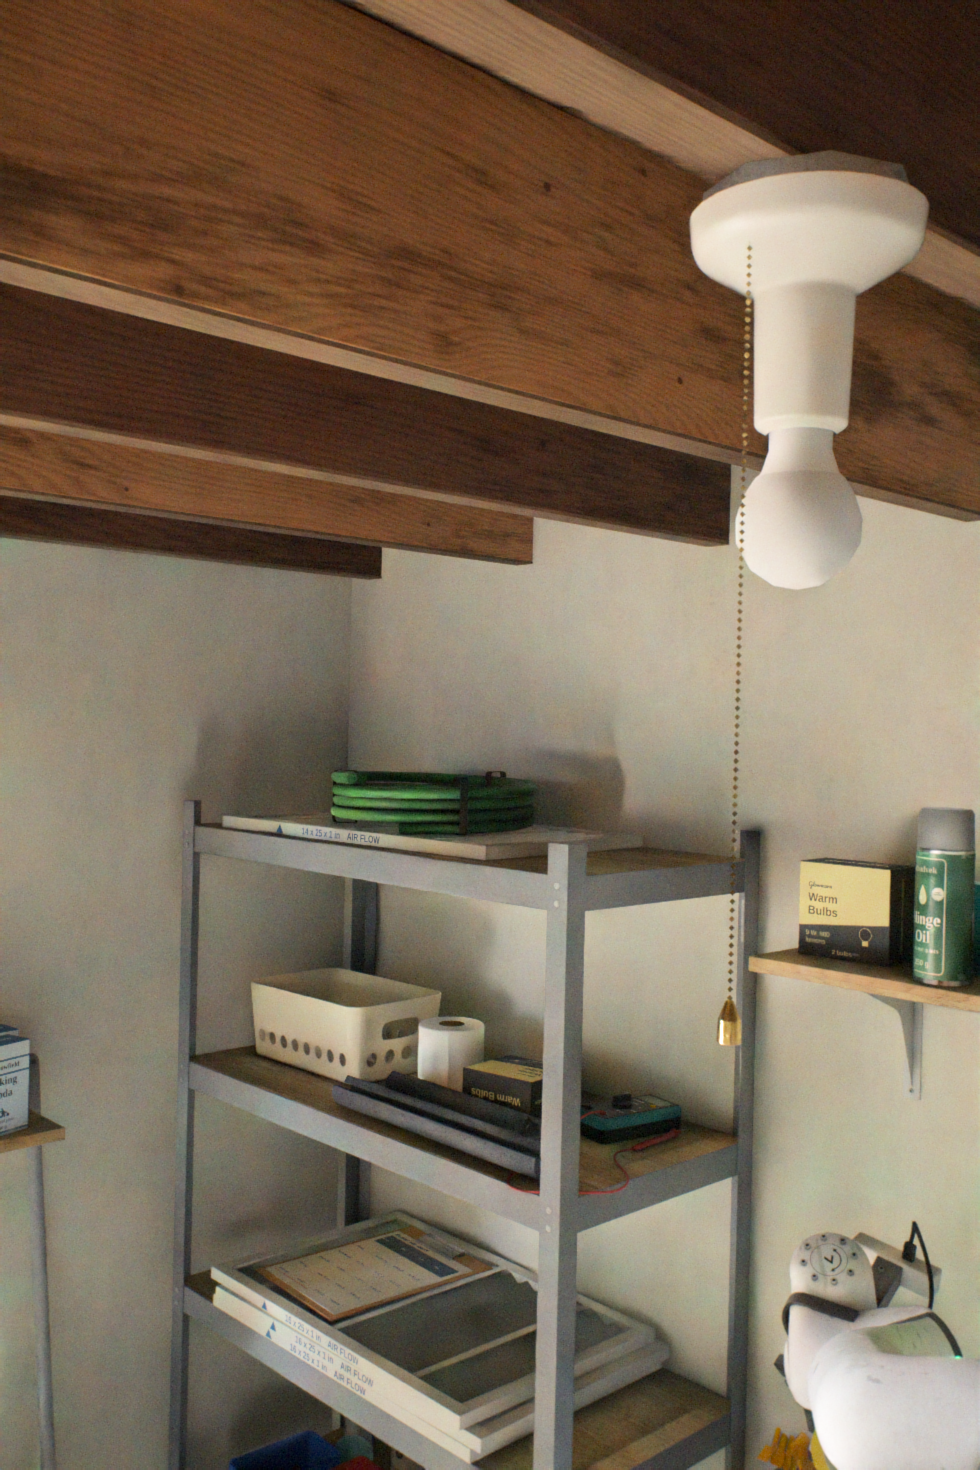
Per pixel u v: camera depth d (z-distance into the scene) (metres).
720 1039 0.636
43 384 1.233
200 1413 2.427
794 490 0.642
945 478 1.575
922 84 0.700
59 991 2.219
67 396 1.249
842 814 1.820
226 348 1.366
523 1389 1.832
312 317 0.946
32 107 0.802
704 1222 1.982
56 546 2.196
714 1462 1.965
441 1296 2.146
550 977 1.648
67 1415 2.249
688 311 1.237
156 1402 2.364
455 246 1.037
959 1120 1.694
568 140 1.121
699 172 1.237
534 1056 2.241
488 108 1.058
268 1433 2.531
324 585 2.571
